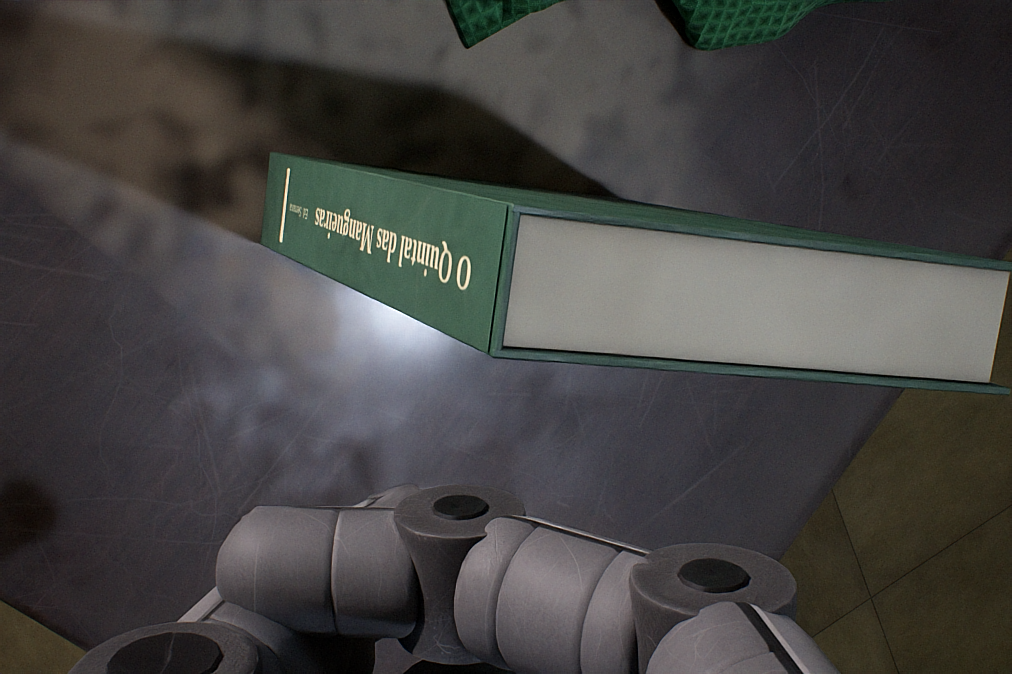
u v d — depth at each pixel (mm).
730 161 540
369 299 488
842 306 316
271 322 475
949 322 329
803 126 551
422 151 487
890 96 565
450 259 303
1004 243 603
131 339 456
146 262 454
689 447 555
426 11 478
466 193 299
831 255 312
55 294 444
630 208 374
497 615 151
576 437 532
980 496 1429
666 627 138
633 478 546
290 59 462
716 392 556
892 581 1401
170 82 447
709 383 553
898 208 577
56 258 443
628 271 291
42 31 430
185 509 474
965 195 590
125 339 456
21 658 1057
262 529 161
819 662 129
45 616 461
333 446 492
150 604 474
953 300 329
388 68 476
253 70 458
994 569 1453
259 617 159
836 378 315
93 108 439
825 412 580
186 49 448
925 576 1417
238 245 465
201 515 476
